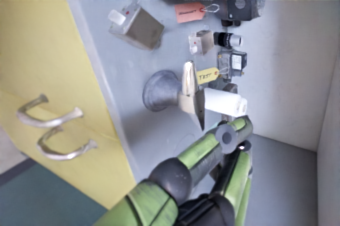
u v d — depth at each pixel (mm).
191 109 268
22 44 272
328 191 337
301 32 449
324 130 477
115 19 205
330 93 460
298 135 569
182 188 77
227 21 452
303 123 546
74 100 274
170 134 345
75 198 537
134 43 228
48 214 499
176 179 77
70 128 328
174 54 327
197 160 88
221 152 99
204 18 378
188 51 365
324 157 425
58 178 594
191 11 332
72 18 199
